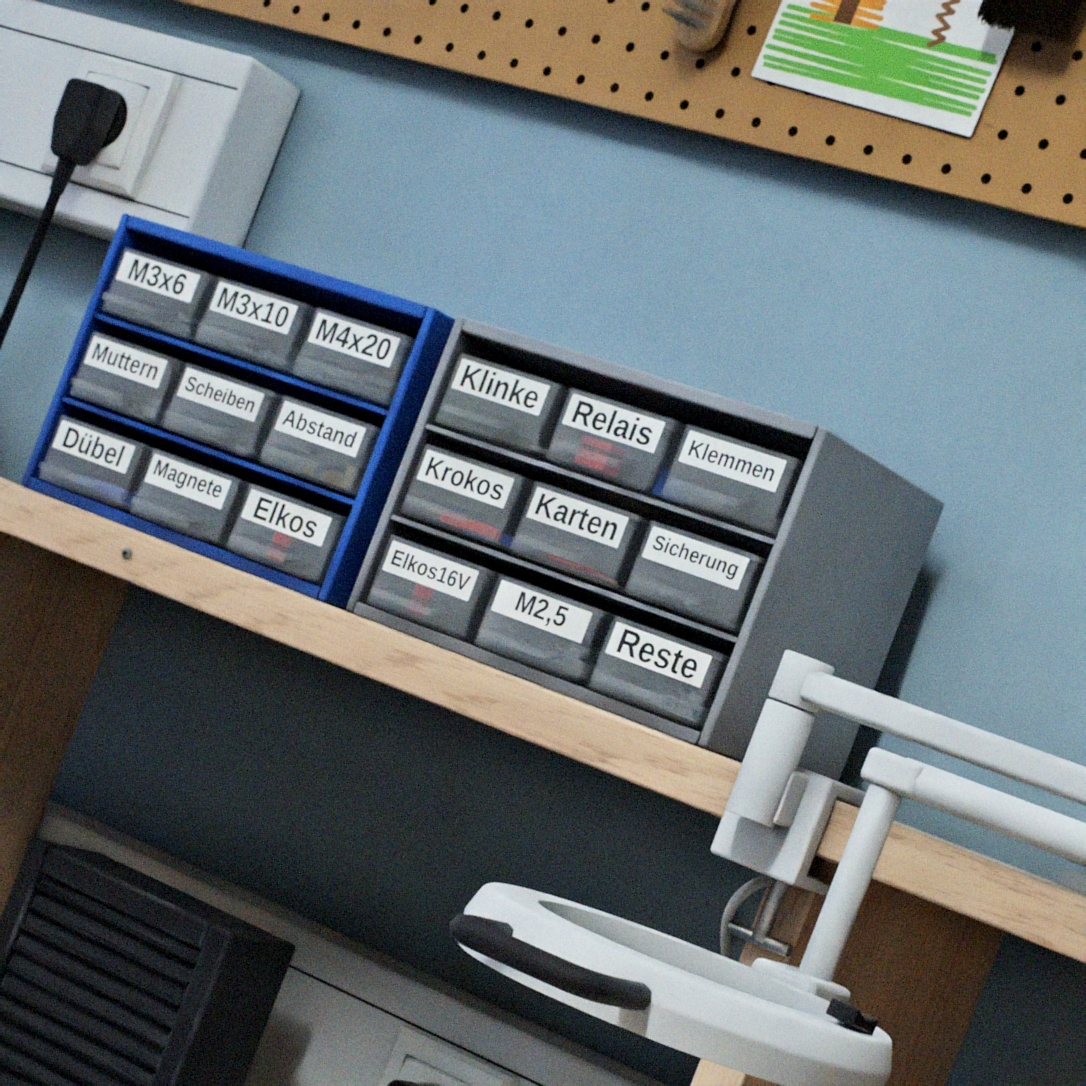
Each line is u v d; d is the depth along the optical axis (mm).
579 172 1699
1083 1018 1458
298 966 1631
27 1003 1561
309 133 1804
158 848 1766
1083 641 1493
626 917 1597
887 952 1319
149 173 1789
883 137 1576
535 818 1637
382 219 1765
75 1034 1546
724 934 1255
